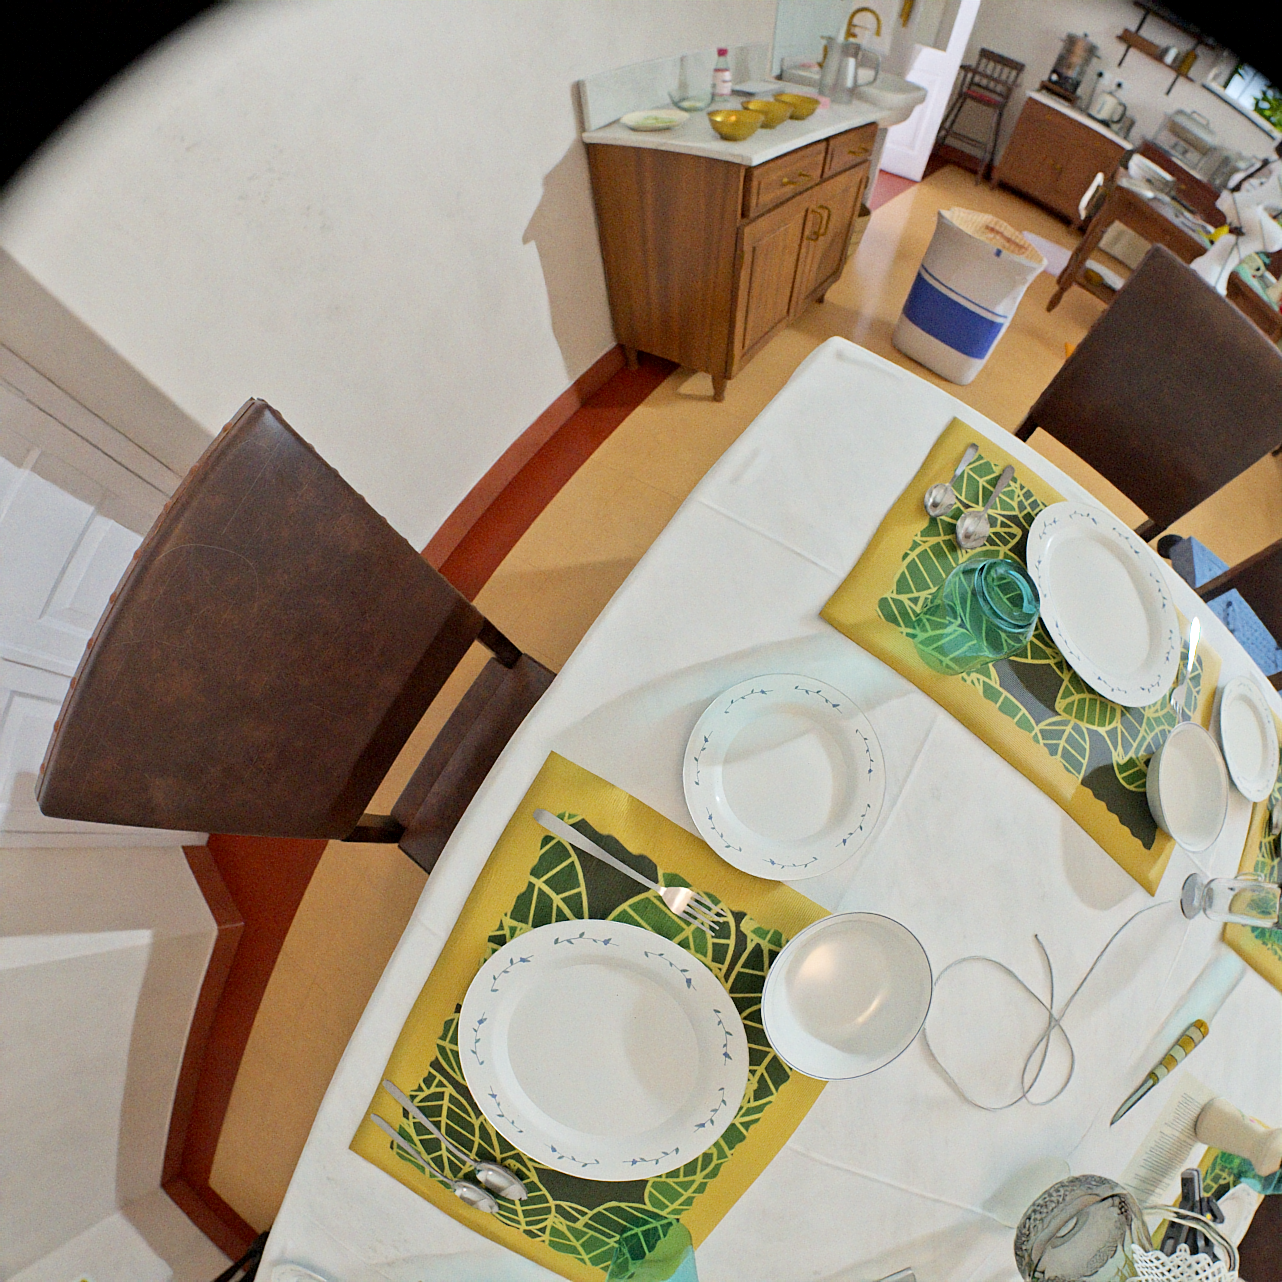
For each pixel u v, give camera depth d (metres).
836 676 0.421
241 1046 1.079
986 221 0.818
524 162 0.528
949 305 1.045
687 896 0.396
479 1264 0.352
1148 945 0.389
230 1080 1.061
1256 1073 0.359
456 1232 0.357
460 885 0.402
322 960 1.119
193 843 1.099
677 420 1.298
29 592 0.400
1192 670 0.423
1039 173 1.313
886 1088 0.379
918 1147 0.370
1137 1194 0.347
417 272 0.582
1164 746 0.369
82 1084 0.571
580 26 0.294
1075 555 0.432
